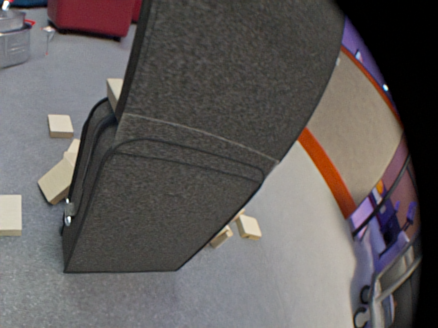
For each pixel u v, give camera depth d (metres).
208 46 0.083
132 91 0.125
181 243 0.288
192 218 0.238
